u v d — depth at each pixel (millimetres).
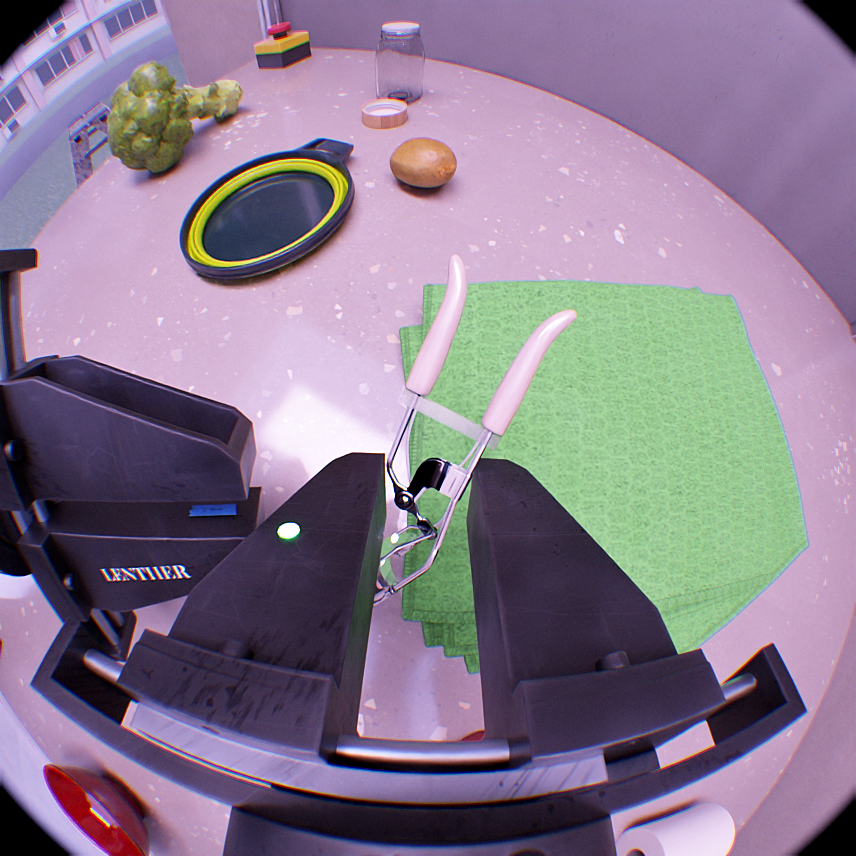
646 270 255
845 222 197
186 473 72
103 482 64
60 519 67
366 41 356
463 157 278
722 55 153
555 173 282
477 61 344
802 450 224
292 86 326
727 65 162
